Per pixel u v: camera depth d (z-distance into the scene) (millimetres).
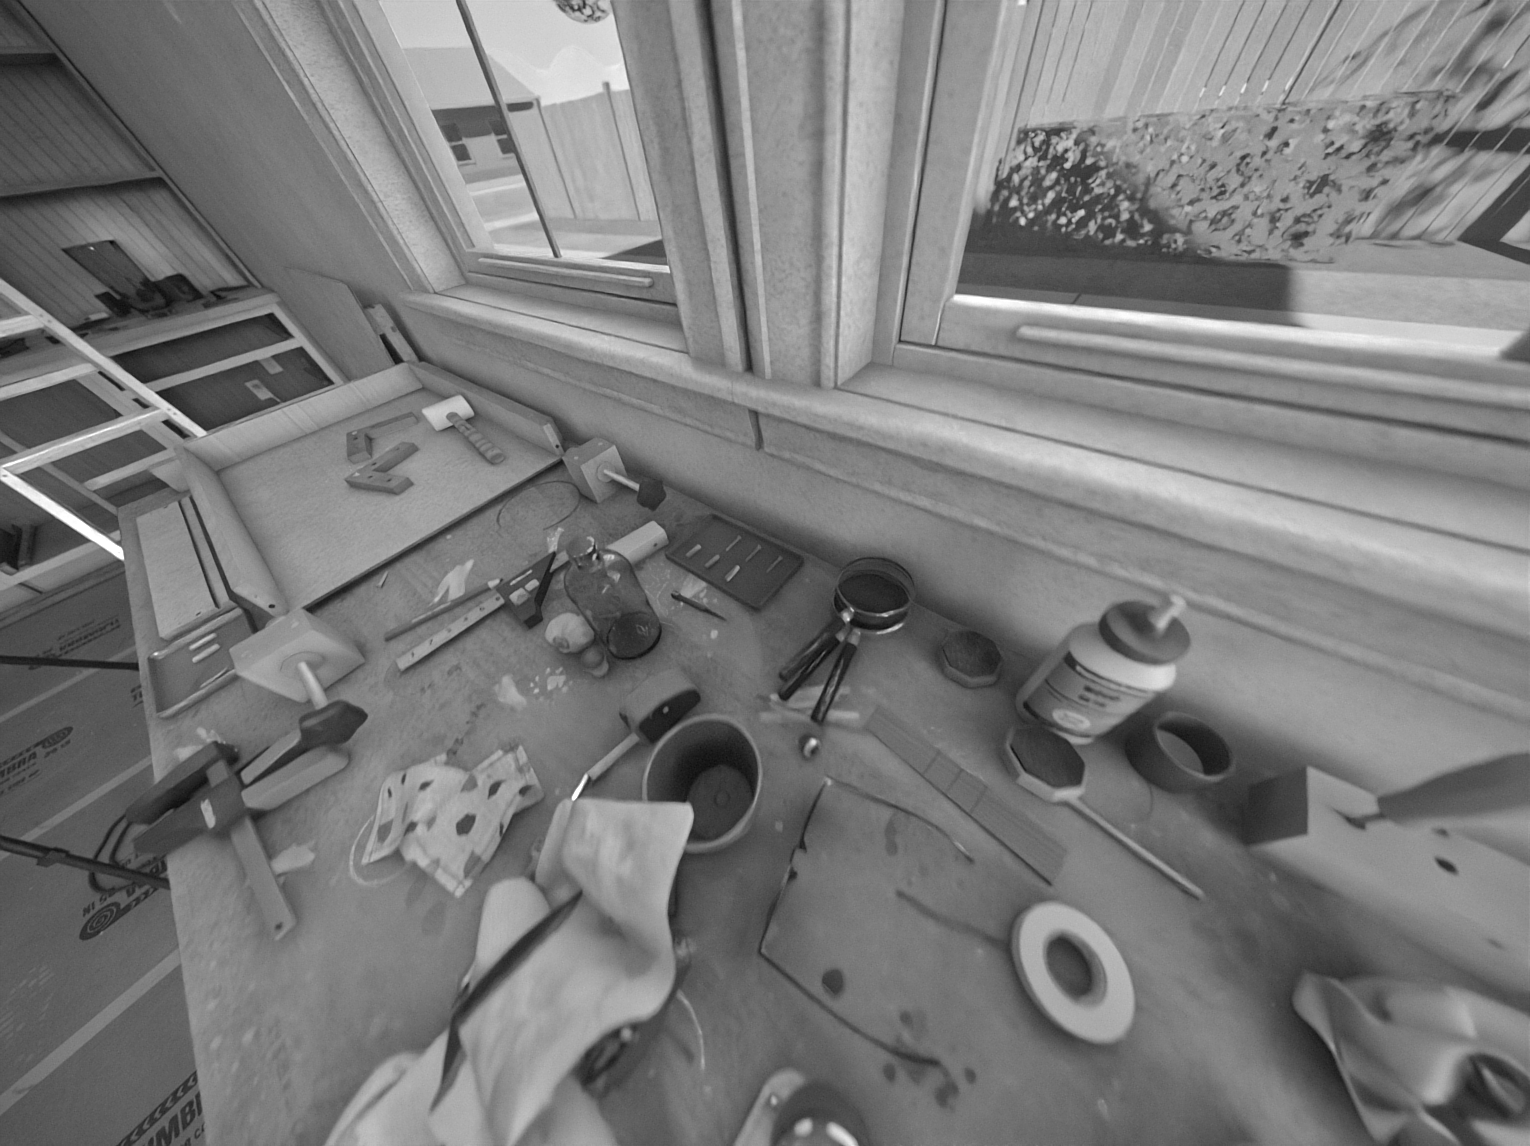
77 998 1051
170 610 686
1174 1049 296
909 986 329
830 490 571
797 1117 241
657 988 273
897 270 417
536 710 520
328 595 678
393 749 504
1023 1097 289
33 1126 911
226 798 457
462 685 555
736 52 308
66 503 2400
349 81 760
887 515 535
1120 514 319
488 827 426
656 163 415
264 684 519
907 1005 323
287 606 658
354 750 508
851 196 346
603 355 618
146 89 1384
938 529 498
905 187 372
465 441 981
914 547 541
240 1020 354
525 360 882
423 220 905
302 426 1080
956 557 508
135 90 1476
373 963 371
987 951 338
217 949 388
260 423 1023
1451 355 265
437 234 931
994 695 478
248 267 2357
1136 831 381
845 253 371
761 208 373
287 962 377
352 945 381
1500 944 281
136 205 2206
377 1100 293
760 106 325
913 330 451
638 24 345
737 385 491
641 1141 292
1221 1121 275
